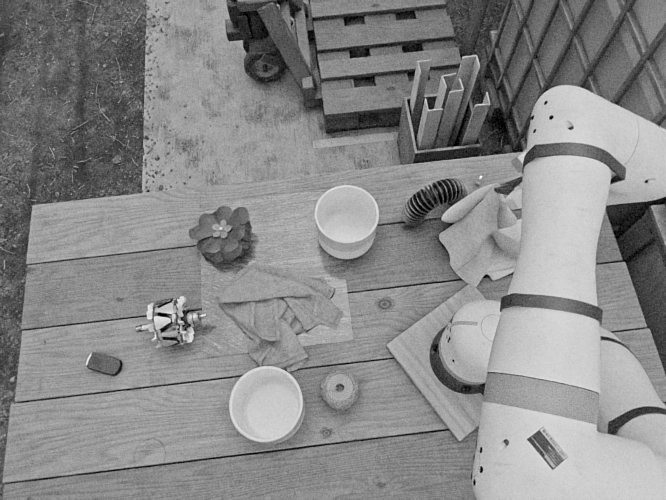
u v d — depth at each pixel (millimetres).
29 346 1228
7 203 2277
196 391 1184
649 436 670
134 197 1369
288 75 2500
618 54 1361
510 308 648
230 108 2436
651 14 1218
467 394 1156
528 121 1899
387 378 1188
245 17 2185
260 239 1318
